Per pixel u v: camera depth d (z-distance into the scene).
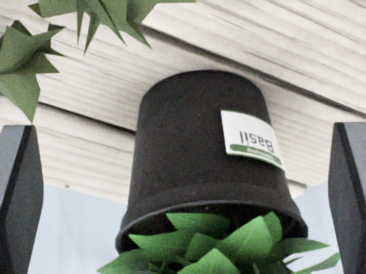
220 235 0.506
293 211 0.487
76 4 0.184
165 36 0.502
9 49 0.205
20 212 0.169
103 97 0.547
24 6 0.461
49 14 0.185
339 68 0.531
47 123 0.572
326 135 0.607
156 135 0.507
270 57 0.517
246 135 0.497
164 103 0.517
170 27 0.485
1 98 0.542
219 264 0.436
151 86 0.538
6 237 0.157
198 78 0.519
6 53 0.206
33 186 0.184
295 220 0.522
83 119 0.575
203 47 0.504
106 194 0.673
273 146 0.509
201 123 0.498
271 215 0.463
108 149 0.608
